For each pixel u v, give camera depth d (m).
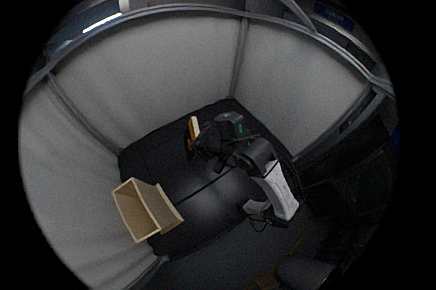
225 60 0.770
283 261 0.718
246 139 0.261
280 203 0.214
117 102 0.532
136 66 0.457
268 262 0.819
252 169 0.230
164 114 0.858
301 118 0.623
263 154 0.219
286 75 0.567
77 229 0.113
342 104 0.309
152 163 0.755
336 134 0.622
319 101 0.448
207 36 0.532
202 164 0.771
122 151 0.769
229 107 1.090
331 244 0.514
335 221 0.912
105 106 0.483
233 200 0.643
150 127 0.868
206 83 0.873
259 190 0.674
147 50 0.427
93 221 0.214
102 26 0.159
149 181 0.683
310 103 0.512
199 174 0.732
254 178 0.243
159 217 0.367
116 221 0.350
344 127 0.720
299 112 0.617
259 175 0.218
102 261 0.106
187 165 0.763
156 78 0.596
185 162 0.774
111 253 0.173
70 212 0.130
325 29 0.705
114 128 0.637
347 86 0.238
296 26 0.274
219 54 0.699
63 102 0.225
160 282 0.600
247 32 0.577
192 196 0.651
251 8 0.506
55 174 0.130
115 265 0.140
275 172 0.218
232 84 1.015
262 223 1.194
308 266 0.350
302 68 0.439
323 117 0.460
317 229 0.956
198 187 0.685
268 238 1.054
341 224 0.694
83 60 0.219
